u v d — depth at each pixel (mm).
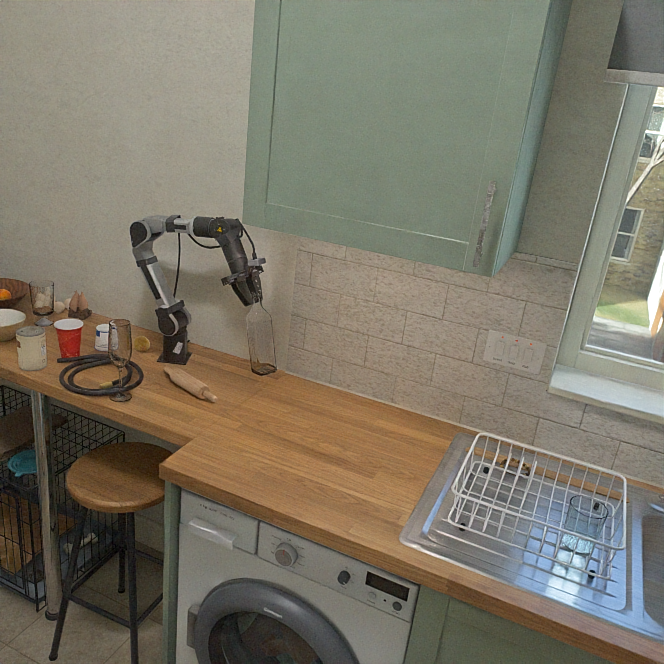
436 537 1293
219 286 1959
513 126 1171
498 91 1165
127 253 2076
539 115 1314
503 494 1462
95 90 1938
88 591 2206
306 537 1297
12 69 2052
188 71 1784
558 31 1262
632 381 1660
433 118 1235
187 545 1529
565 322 1678
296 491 1379
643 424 1536
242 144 1780
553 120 1431
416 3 1187
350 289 1762
